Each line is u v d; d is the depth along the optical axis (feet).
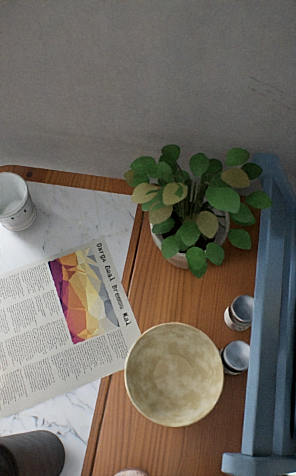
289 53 1.517
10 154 2.553
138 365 1.968
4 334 2.131
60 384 2.030
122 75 1.768
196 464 1.887
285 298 2.114
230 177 1.553
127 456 1.906
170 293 2.194
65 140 2.304
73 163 2.524
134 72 1.740
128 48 1.627
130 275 2.244
